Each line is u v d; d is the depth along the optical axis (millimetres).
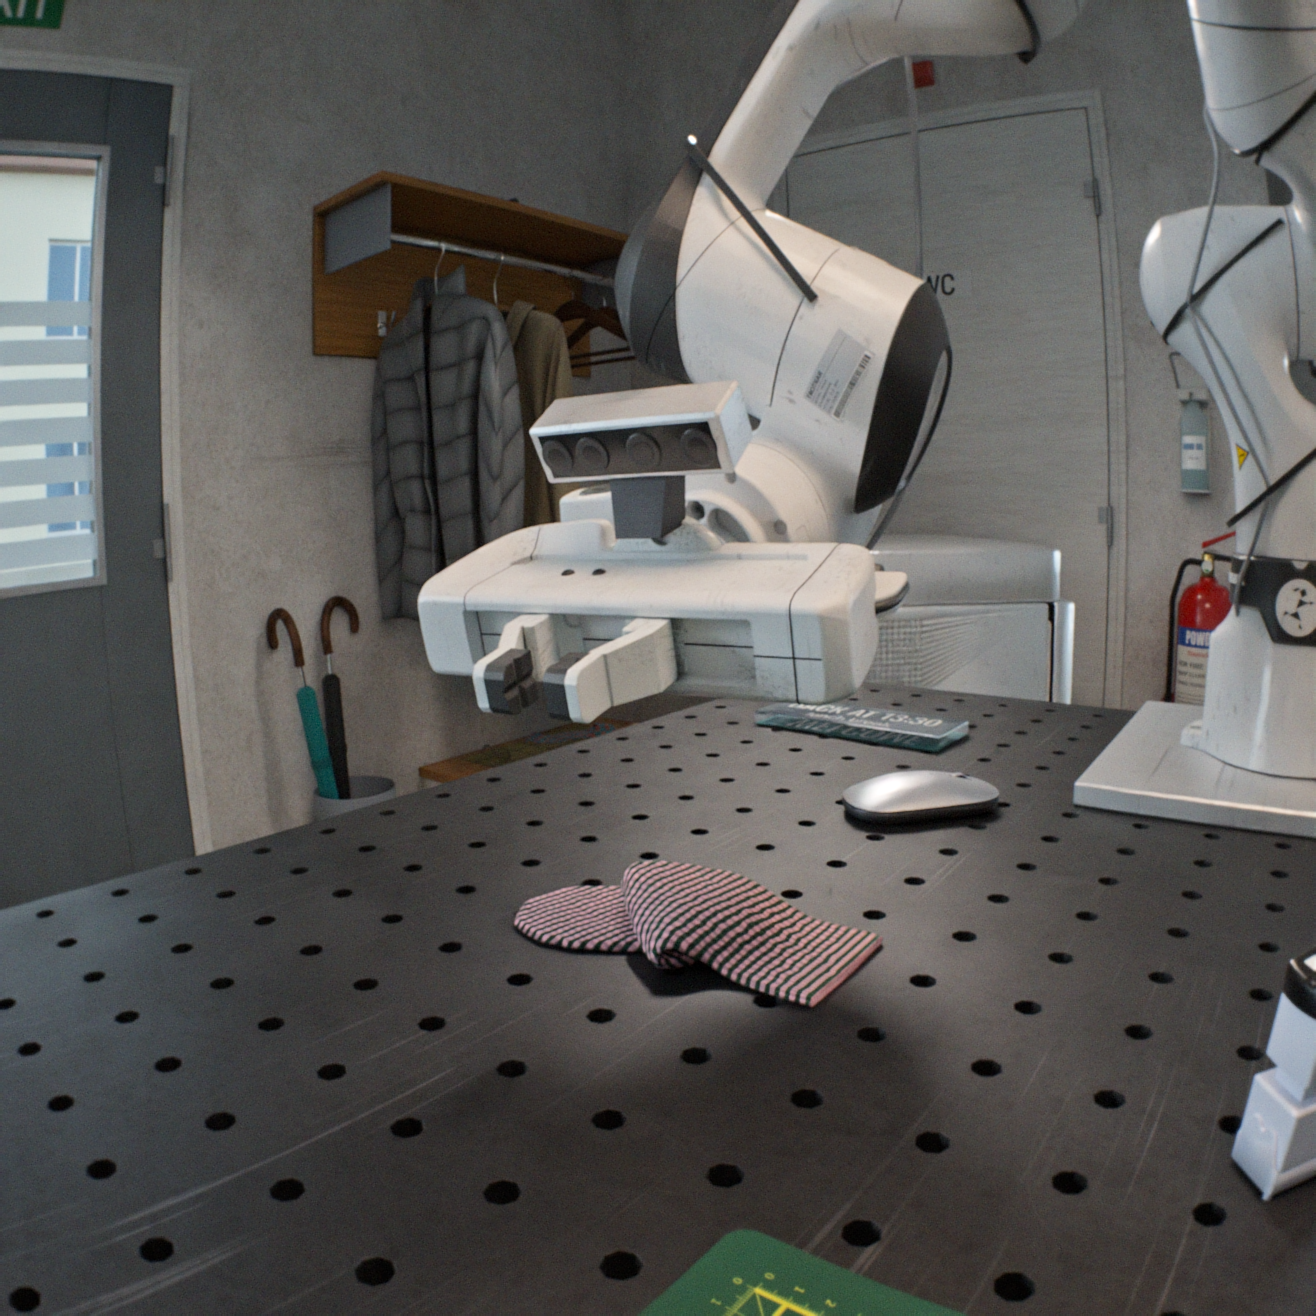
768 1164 281
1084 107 2009
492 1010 384
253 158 1927
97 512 1728
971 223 2263
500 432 1952
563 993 399
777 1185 271
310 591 2184
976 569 1674
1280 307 542
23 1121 272
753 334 444
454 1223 255
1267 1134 223
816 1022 367
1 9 1335
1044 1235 231
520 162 2593
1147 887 463
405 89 2241
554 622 371
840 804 651
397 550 2250
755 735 839
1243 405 579
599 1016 386
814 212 2548
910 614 1662
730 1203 264
